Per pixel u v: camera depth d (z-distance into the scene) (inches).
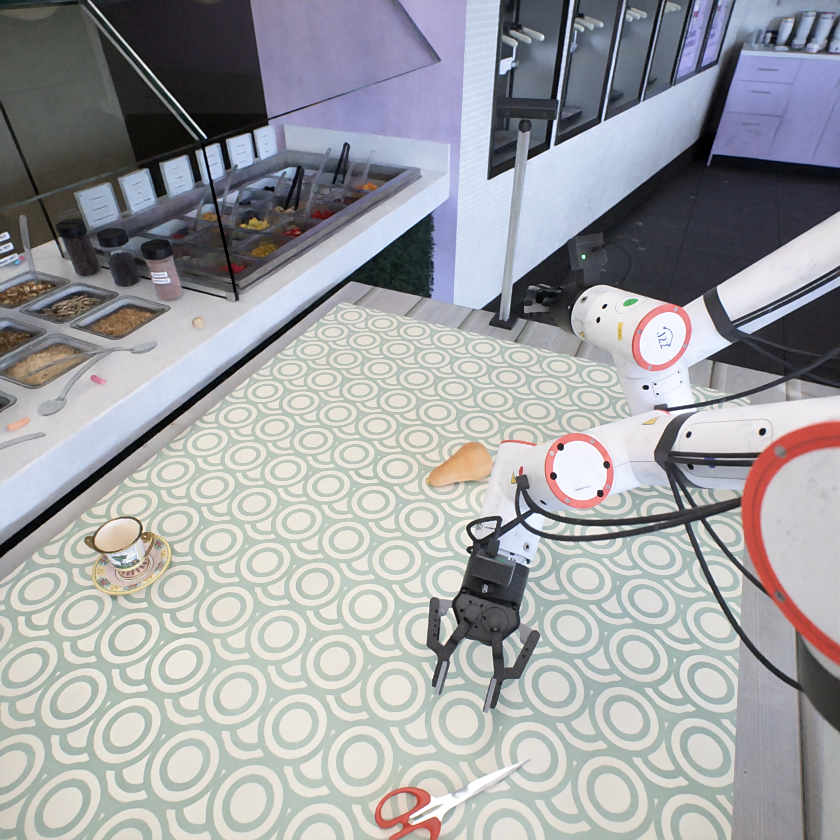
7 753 26.78
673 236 157.06
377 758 26.63
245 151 84.40
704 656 30.51
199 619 32.15
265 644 31.00
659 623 32.00
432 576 34.38
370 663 30.18
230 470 41.37
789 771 26.27
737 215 169.59
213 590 33.61
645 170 170.30
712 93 203.70
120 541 34.03
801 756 26.76
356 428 45.02
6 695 28.86
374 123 88.99
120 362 47.36
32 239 105.71
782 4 191.92
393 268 86.95
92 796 25.42
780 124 193.50
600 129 128.80
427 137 86.74
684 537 36.69
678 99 171.17
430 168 88.55
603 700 28.71
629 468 24.43
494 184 98.19
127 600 33.09
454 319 58.42
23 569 34.73
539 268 128.77
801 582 10.34
